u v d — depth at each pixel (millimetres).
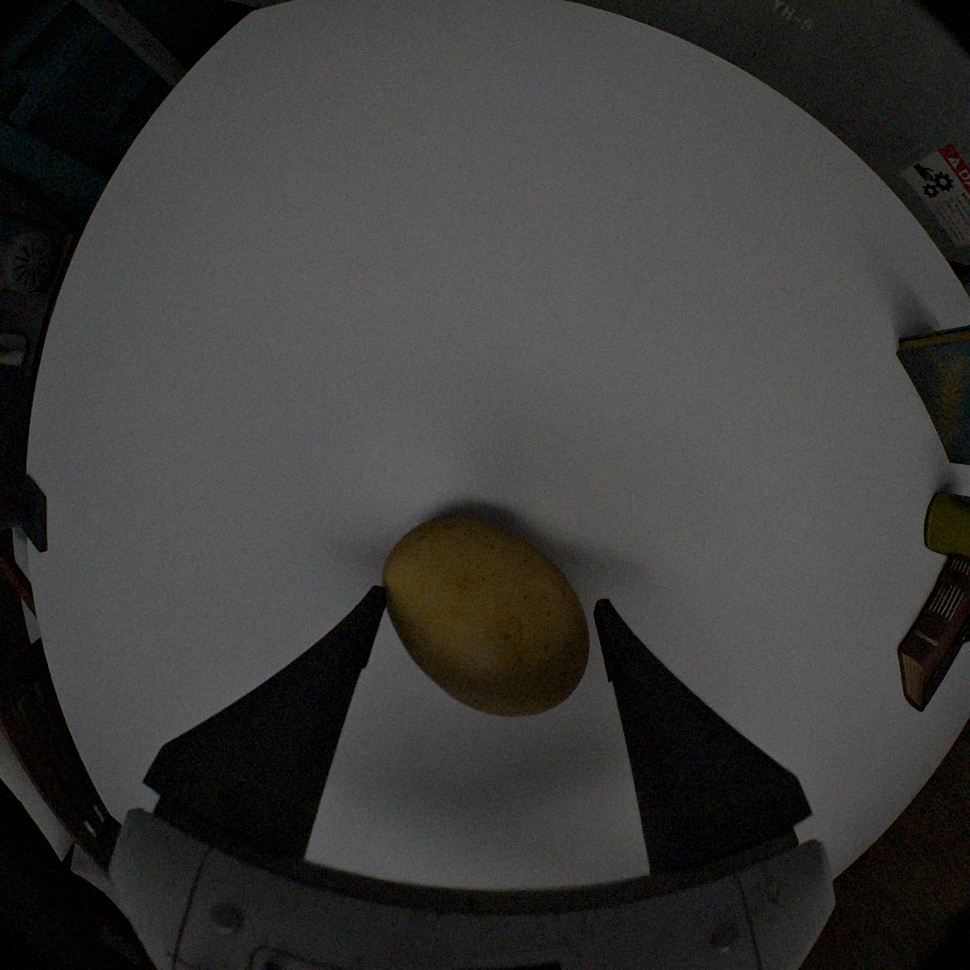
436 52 142
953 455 147
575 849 206
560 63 140
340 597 184
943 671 138
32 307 497
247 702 72
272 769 57
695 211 153
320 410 174
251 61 140
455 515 177
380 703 192
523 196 157
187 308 169
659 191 152
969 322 134
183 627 194
